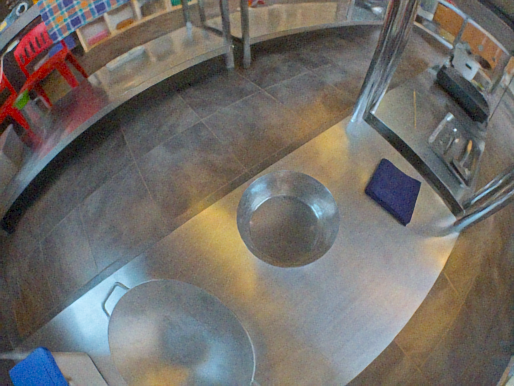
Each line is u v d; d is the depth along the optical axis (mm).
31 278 554
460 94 709
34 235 654
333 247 459
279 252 447
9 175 557
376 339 354
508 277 486
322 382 318
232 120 900
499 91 1570
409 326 508
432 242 447
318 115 912
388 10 288
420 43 1647
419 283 402
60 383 151
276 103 947
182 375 320
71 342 323
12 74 724
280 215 484
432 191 516
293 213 486
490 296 476
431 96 748
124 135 892
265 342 370
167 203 731
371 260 440
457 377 332
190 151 830
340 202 507
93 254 638
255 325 388
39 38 594
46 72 682
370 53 1269
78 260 622
